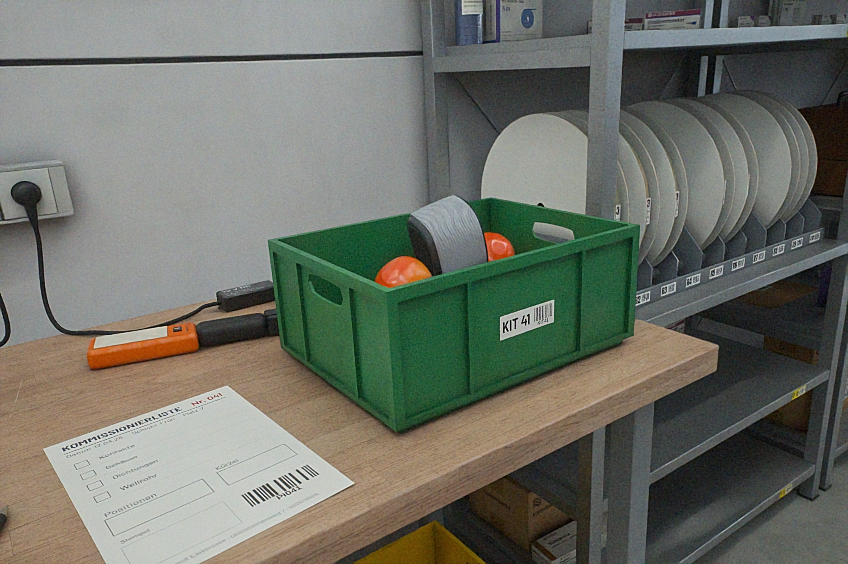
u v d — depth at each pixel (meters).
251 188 1.289
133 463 0.697
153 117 1.158
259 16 1.224
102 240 1.155
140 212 1.181
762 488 1.830
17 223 1.077
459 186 1.590
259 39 1.233
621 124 1.308
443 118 1.449
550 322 0.825
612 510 1.038
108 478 0.673
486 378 0.781
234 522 0.597
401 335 0.691
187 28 1.158
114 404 0.826
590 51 1.067
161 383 0.876
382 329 0.684
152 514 0.614
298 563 0.574
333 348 0.808
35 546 0.583
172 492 0.645
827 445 1.963
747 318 2.098
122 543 0.578
